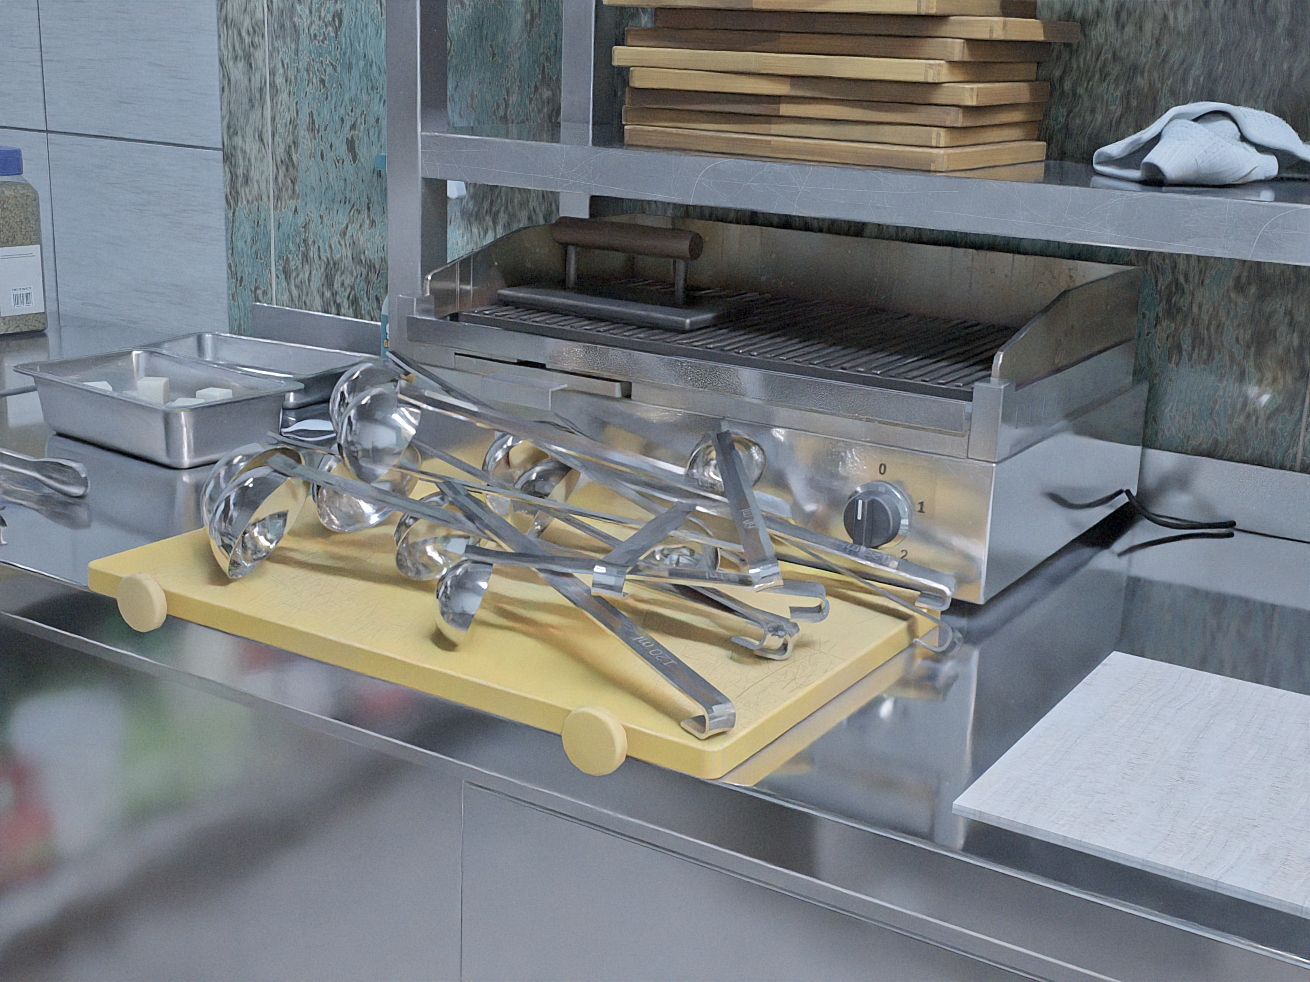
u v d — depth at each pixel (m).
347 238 1.948
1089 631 1.176
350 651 1.050
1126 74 1.425
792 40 1.275
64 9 2.127
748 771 0.932
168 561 1.189
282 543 1.239
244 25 1.965
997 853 0.850
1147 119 1.423
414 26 1.421
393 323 1.505
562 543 1.264
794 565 1.232
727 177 1.289
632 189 1.338
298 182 1.972
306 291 2.002
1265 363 1.413
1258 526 1.427
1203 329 1.434
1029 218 1.165
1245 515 1.431
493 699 0.992
